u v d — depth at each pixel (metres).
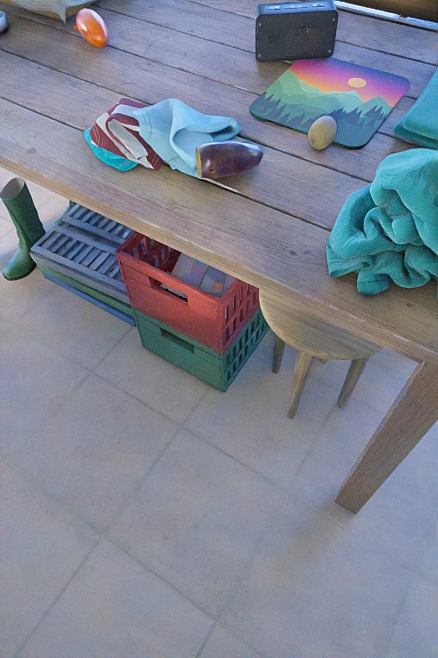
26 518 1.191
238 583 1.098
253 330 1.338
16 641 1.048
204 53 0.980
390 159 0.604
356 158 0.776
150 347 1.424
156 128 0.775
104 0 1.129
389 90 0.878
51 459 1.275
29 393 1.389
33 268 1.658
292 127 0.821
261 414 1.333
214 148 0.714
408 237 0.585
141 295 1.202
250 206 0.717
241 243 0.674
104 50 0.996
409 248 0.611
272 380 1.393
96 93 0.904
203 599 1.082
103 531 1.169
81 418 1.340
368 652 1.021
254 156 0.731
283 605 1.072
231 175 0.759
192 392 1.377
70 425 1.329
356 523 1.166
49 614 1.074
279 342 1.259
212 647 1.032
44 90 0.914
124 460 1.268
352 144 0.790
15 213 1.524
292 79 0.908
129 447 1.288
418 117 0.761
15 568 1.128
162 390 1.383
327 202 0.718
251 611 1.067
